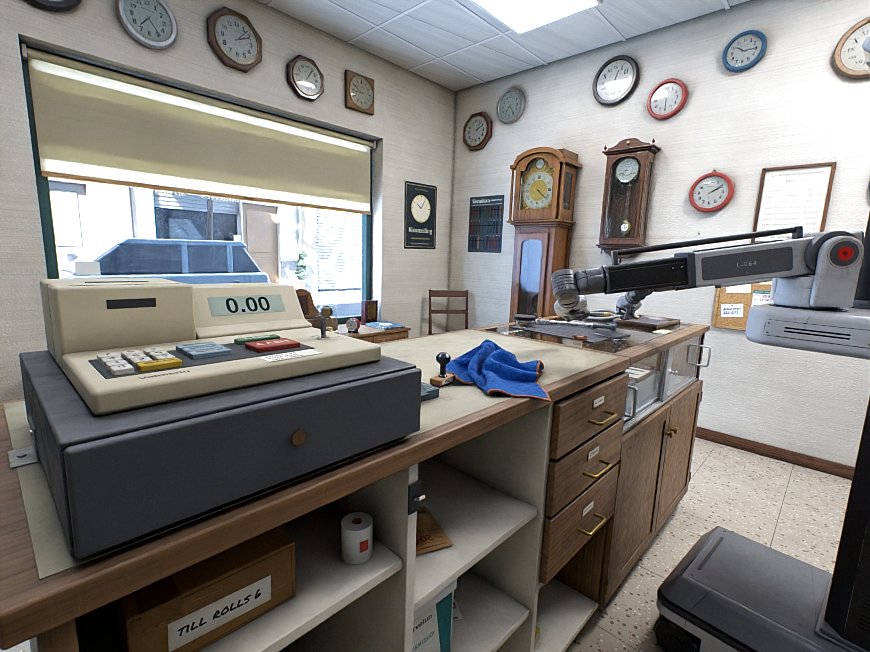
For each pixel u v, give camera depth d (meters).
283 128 3.138
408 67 3.672
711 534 1.527
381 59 3.514
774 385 2.704
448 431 0.696
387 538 0.711
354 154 3.598
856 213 2.385
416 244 4.079
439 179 4.182
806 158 2.502
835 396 2.516
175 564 0.415
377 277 3.862
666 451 1.714
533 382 0.962
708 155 2.824
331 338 0.689
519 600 1.079
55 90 2.250
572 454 1.048
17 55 2.053
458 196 4.285
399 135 3.755
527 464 1.023
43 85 2.217
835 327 0.931
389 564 0.674
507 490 1.072
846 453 2.508
